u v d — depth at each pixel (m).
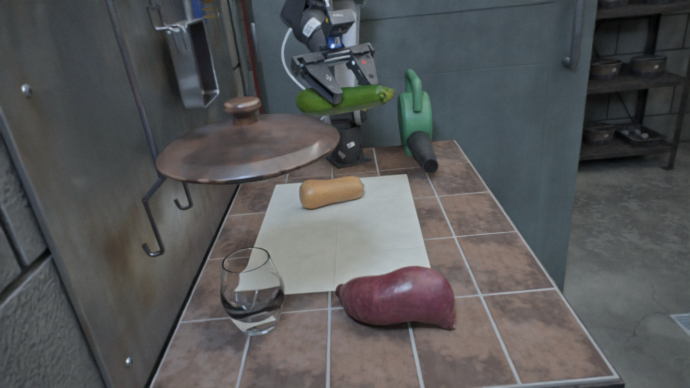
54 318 0.446
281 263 0.807
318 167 1.189
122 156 0.584
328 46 0.819
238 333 0.660
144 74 0.669
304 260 0.809
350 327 0.651
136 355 0.572
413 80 1.117
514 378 0.548
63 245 0.452
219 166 0.467
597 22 2.840
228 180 0.460
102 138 0.541
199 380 0.588
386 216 0.924
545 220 1.589
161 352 0.666
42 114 0.439
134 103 0.630
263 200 1.044
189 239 0.784
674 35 2.878
